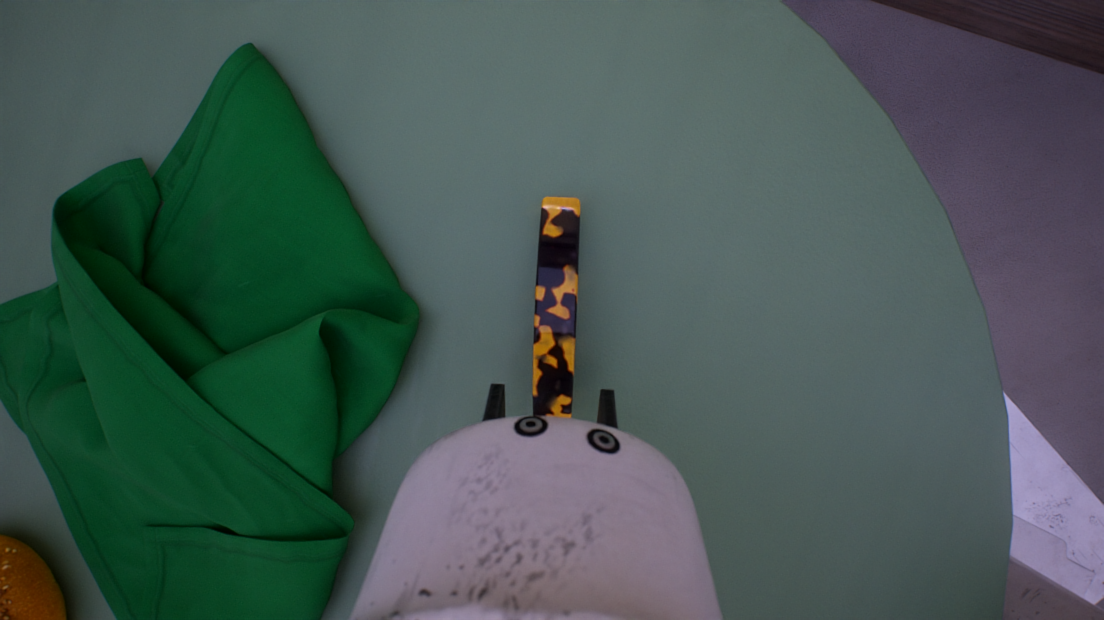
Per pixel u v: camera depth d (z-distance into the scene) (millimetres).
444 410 220
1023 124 896
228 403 195
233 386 194
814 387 212
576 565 84
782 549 214
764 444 214
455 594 80
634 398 216
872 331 211
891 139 210
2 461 230
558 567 84
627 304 216
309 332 188
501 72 218
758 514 214
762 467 214
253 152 209
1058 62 892
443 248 220
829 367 212
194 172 219
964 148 901
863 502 212
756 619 214
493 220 218
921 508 211
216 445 198
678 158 214
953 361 210
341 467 222
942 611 211
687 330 215
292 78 222
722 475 215
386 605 83
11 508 230
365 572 222
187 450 197
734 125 213
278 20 222
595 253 216
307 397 194
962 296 209
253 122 208
